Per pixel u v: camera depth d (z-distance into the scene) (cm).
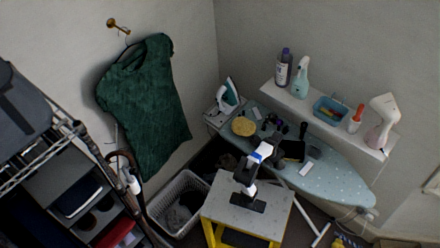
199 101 255.1
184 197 288.1
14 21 126.9
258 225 196.3
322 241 271.3
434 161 174.8
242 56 223.0
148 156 222.1
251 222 197.4
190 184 297.0
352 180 204.1
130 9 163.9
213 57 238.7
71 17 143.1
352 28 155.6
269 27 189.7
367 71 165.6
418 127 167.4
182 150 274.4
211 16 213.3
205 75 242.9
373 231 254.5
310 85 198.6
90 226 156.8
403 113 167.9
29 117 103.3
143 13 171.1
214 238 256.6
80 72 161.0
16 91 98.2
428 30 133.7
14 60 134.4
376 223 248.0
